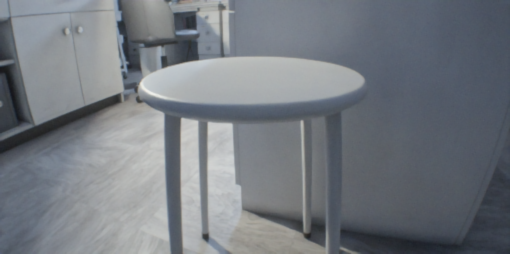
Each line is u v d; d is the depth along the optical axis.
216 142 1.202
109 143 1.184
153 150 1.124
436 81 0.470
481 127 0.461
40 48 1.145
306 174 0.550
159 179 0.913
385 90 0.516
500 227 0.600
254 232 0.680
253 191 0.731
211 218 0.731
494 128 0.450
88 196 0.794
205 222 0.622
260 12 0.550
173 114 0.243
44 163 0.980
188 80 0.323
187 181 0.907
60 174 0.908
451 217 0.550
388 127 0.539
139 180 0.902
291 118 0.228
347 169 0.608
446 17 0.421
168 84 0.301
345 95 0.252
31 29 1.075
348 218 0.655
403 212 0.594
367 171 0.592
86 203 0.759
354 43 0.506
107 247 0.599
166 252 0.604
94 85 1.540
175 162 0.297
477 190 0.505
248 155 0.693
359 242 0.628
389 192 0.590
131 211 0.742
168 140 0.289
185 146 1.164
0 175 0.862
